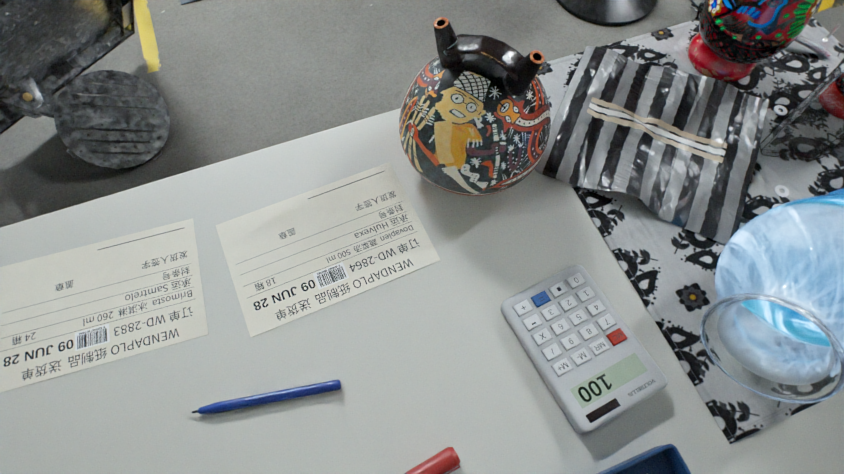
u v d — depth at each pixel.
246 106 1.681
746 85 0.681
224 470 0.466
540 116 0.521
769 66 0.697
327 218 0.585
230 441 0.477
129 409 0.489
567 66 0.693
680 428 0.485
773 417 0.489
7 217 1.487
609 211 0.591
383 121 0.649
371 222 0.583
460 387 0.502
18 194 1.523
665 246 0.571
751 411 0.491
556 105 0.662
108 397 0.494
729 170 0.615
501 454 0.474
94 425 0.482
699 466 0.470
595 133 0.637
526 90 0.506
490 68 0.501
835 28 0.698
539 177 0.613
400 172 0.615
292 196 0.599
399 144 0.633
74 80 1.500
